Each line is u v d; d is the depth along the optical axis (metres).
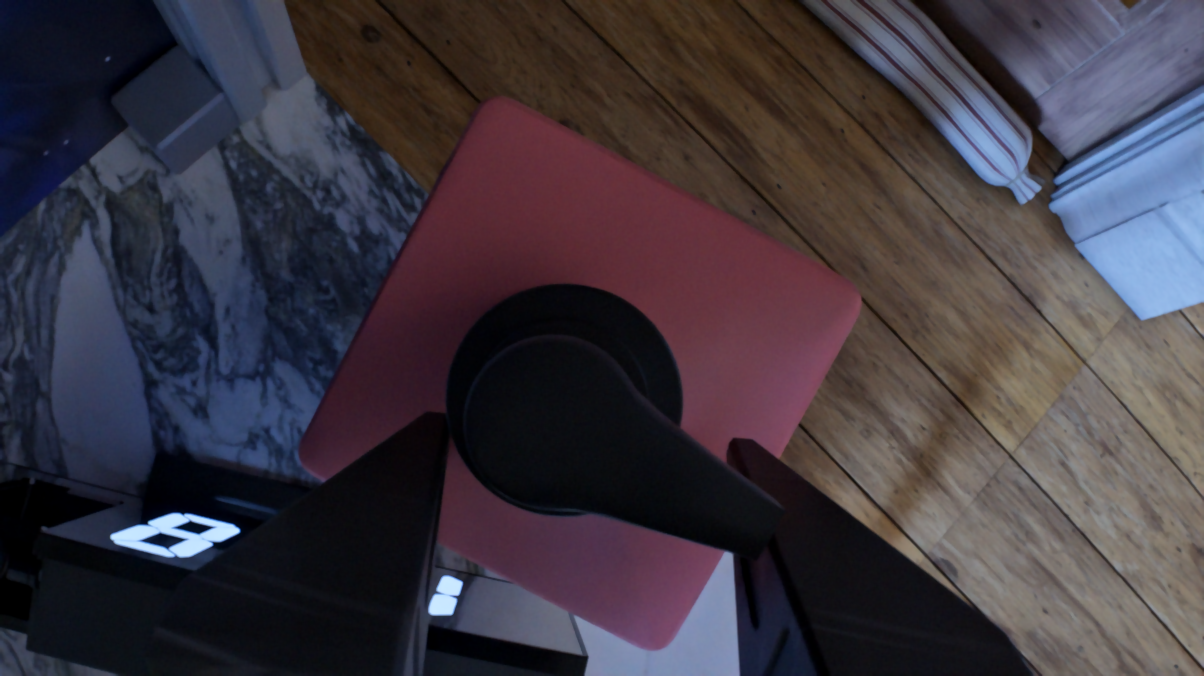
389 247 0.334
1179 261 1.077
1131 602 1.140
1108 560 1.145
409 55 1.112
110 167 0.324
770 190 1.153
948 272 1.172
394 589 0.106
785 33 1.193
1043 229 1.204
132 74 0.304
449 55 1.120
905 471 1.121
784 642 0.117
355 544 0.113
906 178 1.184
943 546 1.113
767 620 0.123
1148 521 1.161
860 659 0.104
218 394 0.317
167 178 0.326
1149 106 1.046
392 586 0.106
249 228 0.328
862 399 1.128
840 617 0.111
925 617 0.113
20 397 0.306
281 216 0.330
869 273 1.155
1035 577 1.125
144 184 0.325
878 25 1.140
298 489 0.310
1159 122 1.009
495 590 0.288
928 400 1.140
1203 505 1.178
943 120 1.161
